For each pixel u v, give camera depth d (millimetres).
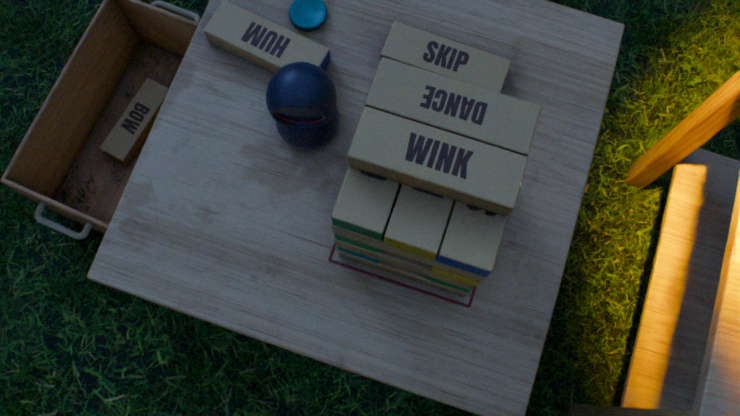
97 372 1293
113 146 1370
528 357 892
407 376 886
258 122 982
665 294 1174
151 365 1297
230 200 951
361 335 900
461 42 1017
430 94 721
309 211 946
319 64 968
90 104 1371
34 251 1357
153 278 921
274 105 852
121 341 1309
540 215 945
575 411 1227
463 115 714
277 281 920
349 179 733
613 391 1273
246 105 989
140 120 1386
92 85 1351
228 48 998
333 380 1290
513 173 697
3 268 1347
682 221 1210
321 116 881
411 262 818
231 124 981
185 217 944
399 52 973
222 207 948
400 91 722
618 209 1373
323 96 849
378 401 1279
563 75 1003
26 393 1281
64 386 1285
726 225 1207
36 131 1228
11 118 1436
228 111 987
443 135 708
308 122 906
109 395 1281
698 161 1241
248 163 965
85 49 1279
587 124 982
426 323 905
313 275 922
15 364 1284
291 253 930
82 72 1299
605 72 1004
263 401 1279
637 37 1475
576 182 958
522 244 934
